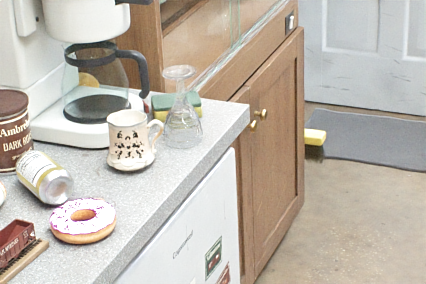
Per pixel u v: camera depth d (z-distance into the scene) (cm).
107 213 153.4
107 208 154.7
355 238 315.3
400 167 354.1
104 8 170.5
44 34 182.3
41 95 184.5
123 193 165.6
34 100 182.4
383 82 391.4
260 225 281.3
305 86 406.4
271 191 288.9
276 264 304.2
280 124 287.6
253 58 260.9
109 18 171.9
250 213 271.4
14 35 174.8
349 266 301.4
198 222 181.3
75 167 174.8
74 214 155.9
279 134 288.1
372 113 397.1
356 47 390.4
